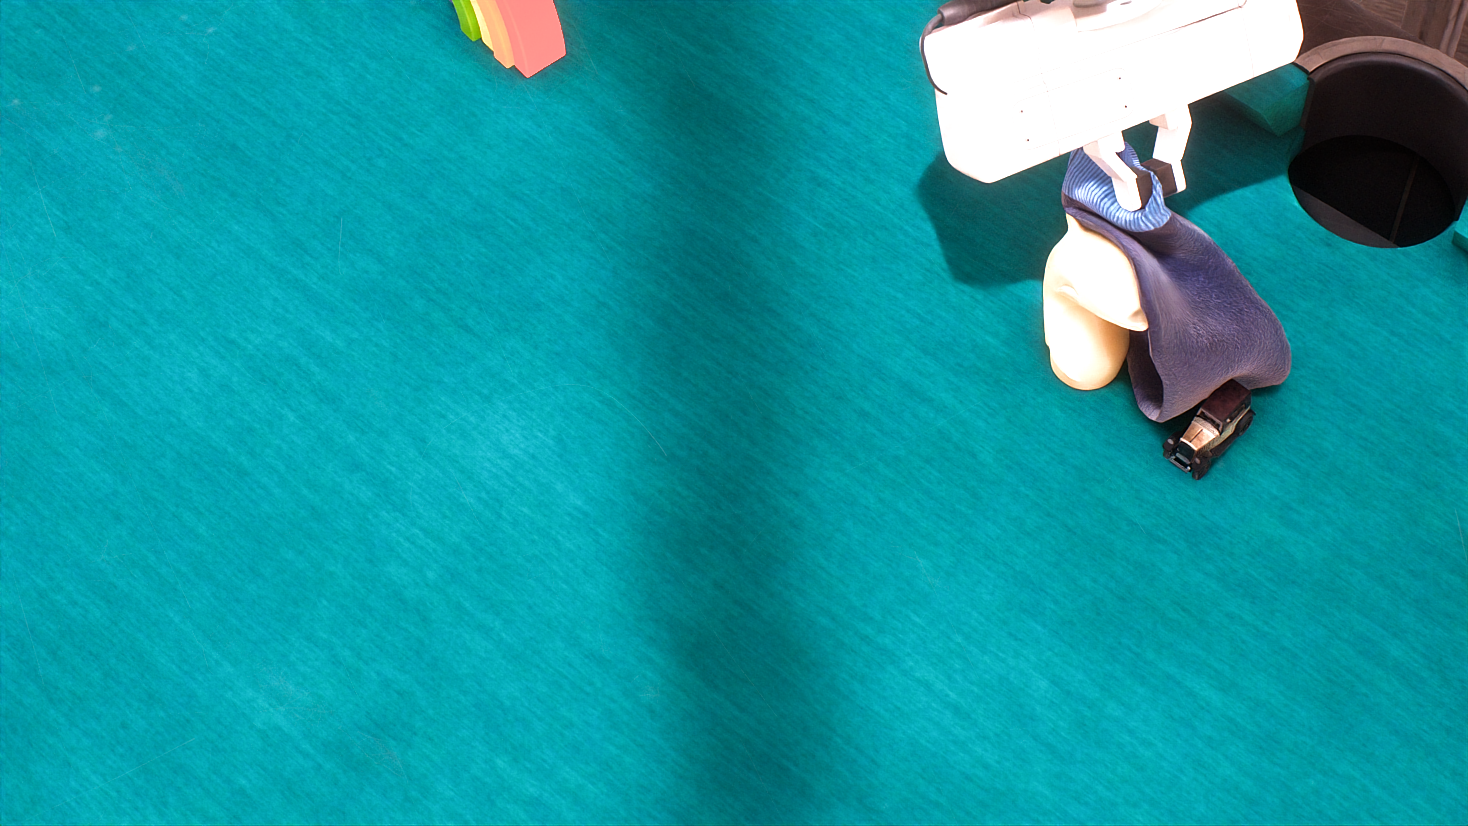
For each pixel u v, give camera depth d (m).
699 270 1.452
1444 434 1.356
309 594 1.328
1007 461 1.361
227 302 1.453
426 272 1.460
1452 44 2.068
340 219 1.487
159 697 1.293
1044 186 1.479
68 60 1.578
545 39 1.539
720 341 1.420
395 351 1.426
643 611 1.313
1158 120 1.307
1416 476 1.340
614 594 1.321
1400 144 1.534
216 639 1.313
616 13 1.581
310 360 1.424
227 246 1.478
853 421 1.382
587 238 1.470
